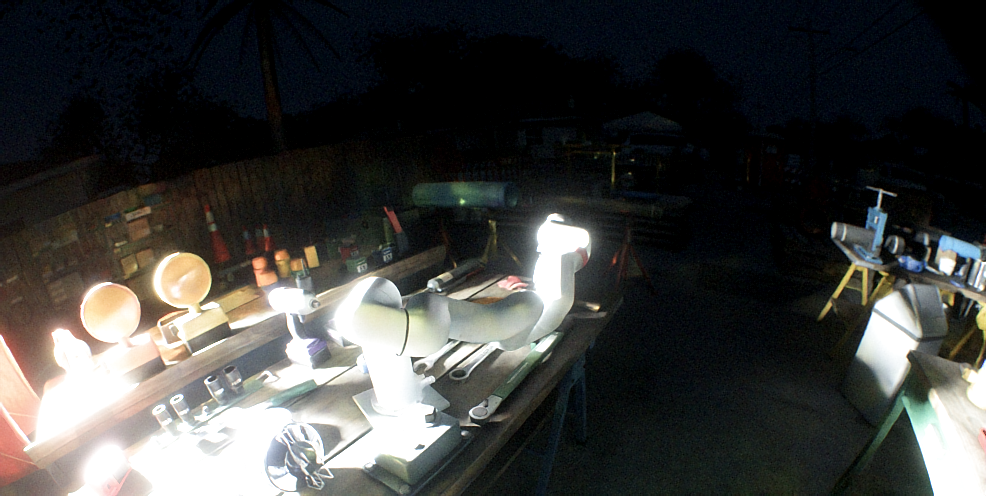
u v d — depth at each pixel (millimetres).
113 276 3760
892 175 8185
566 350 1015
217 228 4587
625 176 8954
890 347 1183
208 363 1025
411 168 4267
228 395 958
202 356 1005
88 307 781
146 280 3898
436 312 664
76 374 933
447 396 889
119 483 632
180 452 754
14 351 2917
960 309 1811
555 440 1284
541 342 1010
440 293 1478
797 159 8766
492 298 1356
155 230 3886
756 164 9890
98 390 932
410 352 666
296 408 894
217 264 4637
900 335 1111
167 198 4264
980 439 326
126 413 833
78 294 3207
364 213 5131
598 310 1193
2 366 774
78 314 3272
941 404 476
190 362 976
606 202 2793
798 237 3114
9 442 627
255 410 861
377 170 4619
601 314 1184
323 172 6182
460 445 725
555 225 973
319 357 1060
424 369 1004
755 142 9652
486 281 1547
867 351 1357
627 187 9025
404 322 636
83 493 606
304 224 6206
